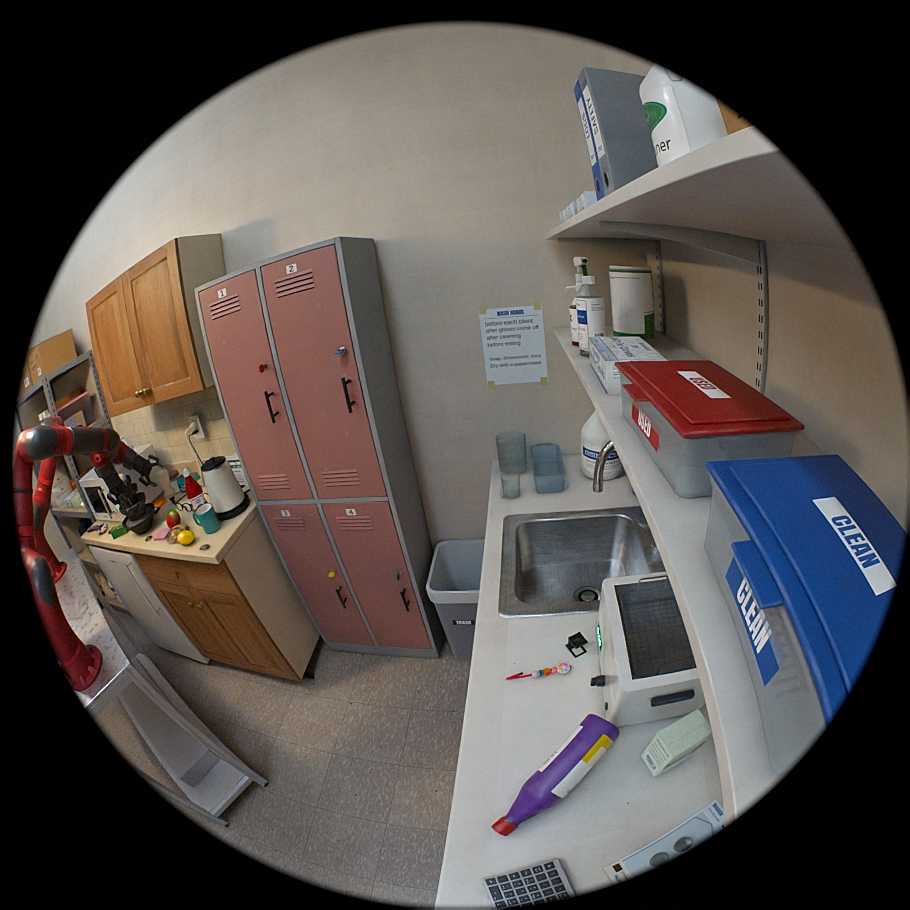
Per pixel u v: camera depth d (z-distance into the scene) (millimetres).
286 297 1079
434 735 1443
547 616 902
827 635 128
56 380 1655
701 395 424
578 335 948
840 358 364
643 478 452
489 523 1259
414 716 1540
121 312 1130
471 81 906
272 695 1639
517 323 1364
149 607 1571
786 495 236
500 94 930
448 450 1632
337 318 1103
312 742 1405
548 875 343
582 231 787
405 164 1109
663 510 394
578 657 781
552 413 1512
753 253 506
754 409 374
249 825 934
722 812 355
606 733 508
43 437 653
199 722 1297
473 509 1754
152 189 1099
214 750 961
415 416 1576
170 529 1399
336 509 1433
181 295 1098
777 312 519
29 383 1249
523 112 964
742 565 201
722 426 356
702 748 503
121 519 1489
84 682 607
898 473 255
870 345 285
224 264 1313
